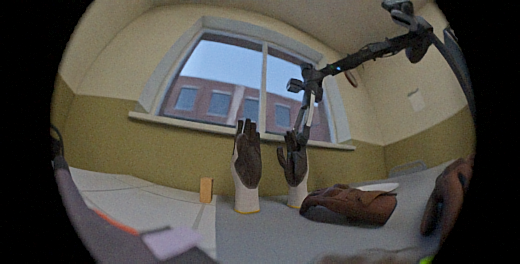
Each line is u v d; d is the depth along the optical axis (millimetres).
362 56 330
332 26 1195
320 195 194
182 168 418
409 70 729
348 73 1363
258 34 1098
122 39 394
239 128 302
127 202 97
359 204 125
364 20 896
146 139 385
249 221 192
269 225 176
